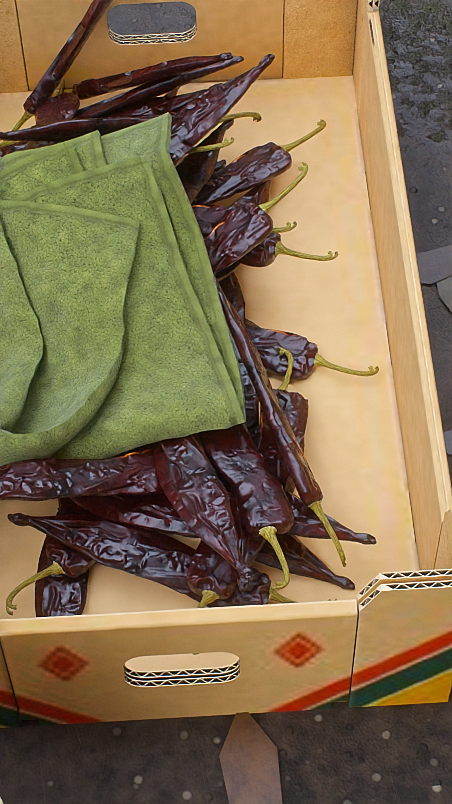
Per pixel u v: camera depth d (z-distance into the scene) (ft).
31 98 3.867
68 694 3.076
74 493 3.193
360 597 2.881
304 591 3.321
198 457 3.266
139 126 3.486
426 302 3.718
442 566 3.040
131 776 3.121
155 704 3.132
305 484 3.254
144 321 3.362
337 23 3.952
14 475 3.167
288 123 4.009
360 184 3.901
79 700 3.099
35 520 3.297
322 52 4.025
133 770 3.128
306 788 3.104
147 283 3.387
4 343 3.419
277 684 3.091
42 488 3.165
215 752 3.145
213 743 3.155
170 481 3.246
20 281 3.393
